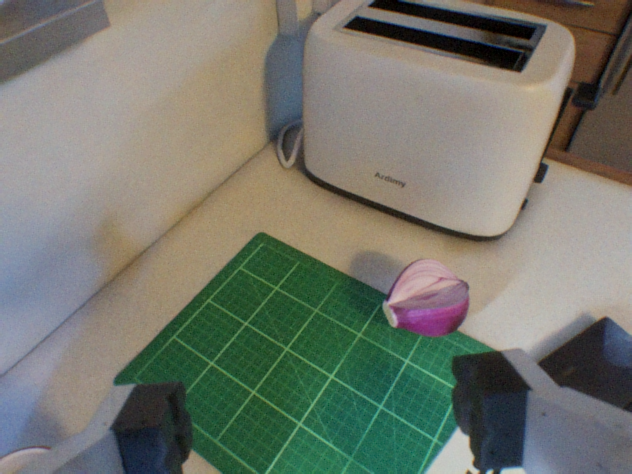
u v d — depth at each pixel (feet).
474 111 1.283
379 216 1.756
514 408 0.275
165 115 1.506
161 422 0.273
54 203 1.291
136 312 1.505
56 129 1.206
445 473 0.907
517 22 1.442
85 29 0.957
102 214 1.453
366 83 1.407
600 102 4.000
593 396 1.212
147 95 1.411
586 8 3.713
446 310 1.241
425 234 1.687
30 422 1.273
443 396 1.274
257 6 1.661
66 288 1.451
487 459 0.286
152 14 1.308
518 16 1.477
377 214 1.764
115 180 1.441
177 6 1.369
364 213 1.770
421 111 1.367
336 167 1.723
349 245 1.665
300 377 1.327
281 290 1.534
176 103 1.525
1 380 1.360
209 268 1.617
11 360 1.383
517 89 1.211
